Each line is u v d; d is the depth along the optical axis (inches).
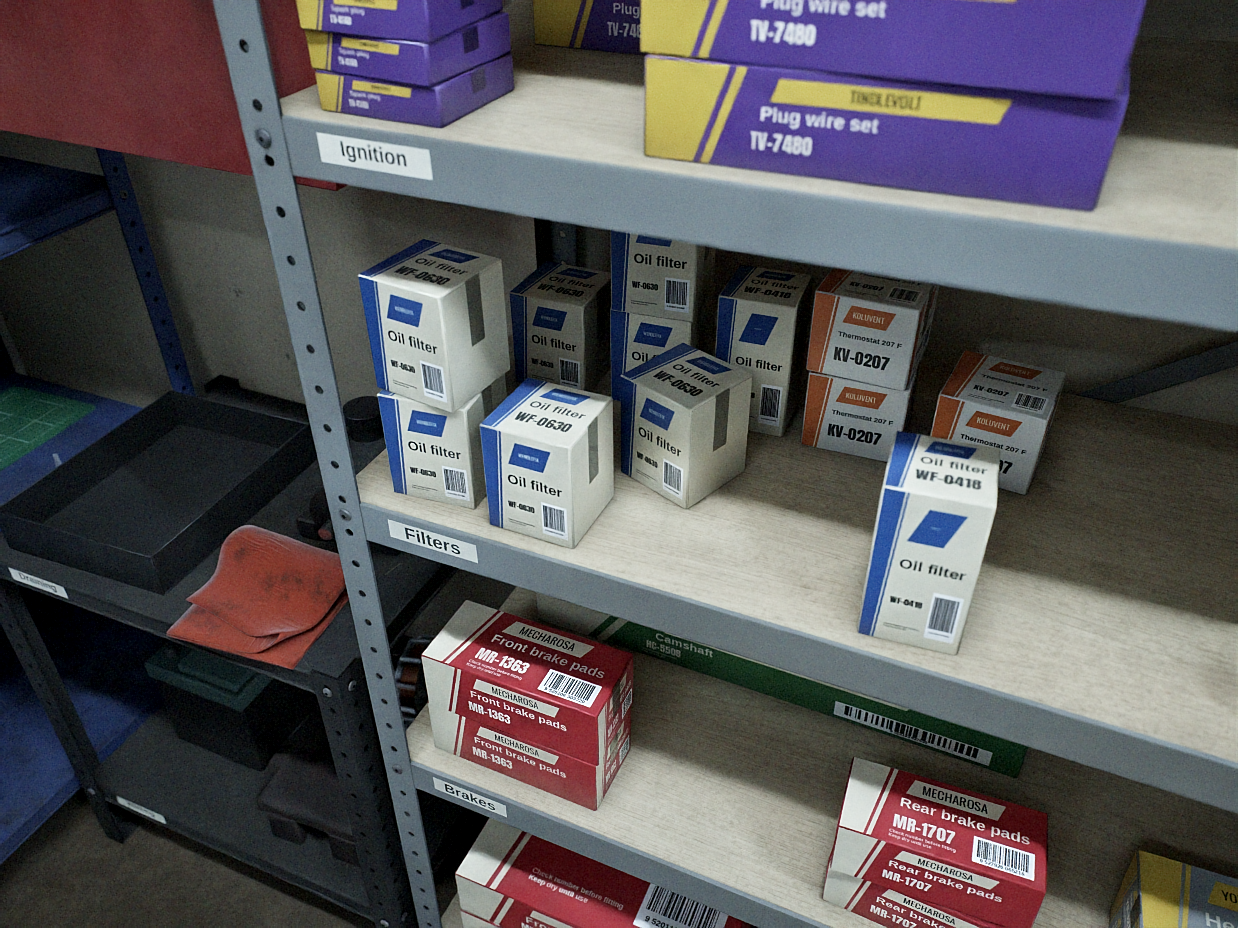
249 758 60.06
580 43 33.24
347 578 38.07
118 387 69.45
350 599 38.75
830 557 32.90
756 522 34.40
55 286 66.23
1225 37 33.44
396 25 25.61
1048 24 19.87
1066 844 40.32
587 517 33.72
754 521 34.45
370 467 37.25
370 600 38.23
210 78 35.48
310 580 46.43
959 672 28.85
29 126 40.56
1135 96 28.16
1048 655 29.36
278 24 33.11
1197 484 35.90
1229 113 26.76
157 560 46.32
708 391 33.48
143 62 36.35
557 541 33.42
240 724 58.19
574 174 24.79
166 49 35.60
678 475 34.44
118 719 65.02
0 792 60.76
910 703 29.65
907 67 21.36
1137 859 35.51
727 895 38.95
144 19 35.29
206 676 57.09
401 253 32.75
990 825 35.17
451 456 34.05
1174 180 23.02
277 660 43.71
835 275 35.59
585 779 40.64
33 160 60.51
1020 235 21.22
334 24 26.29
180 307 62.27
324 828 54.24
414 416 33.57
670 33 23.15
